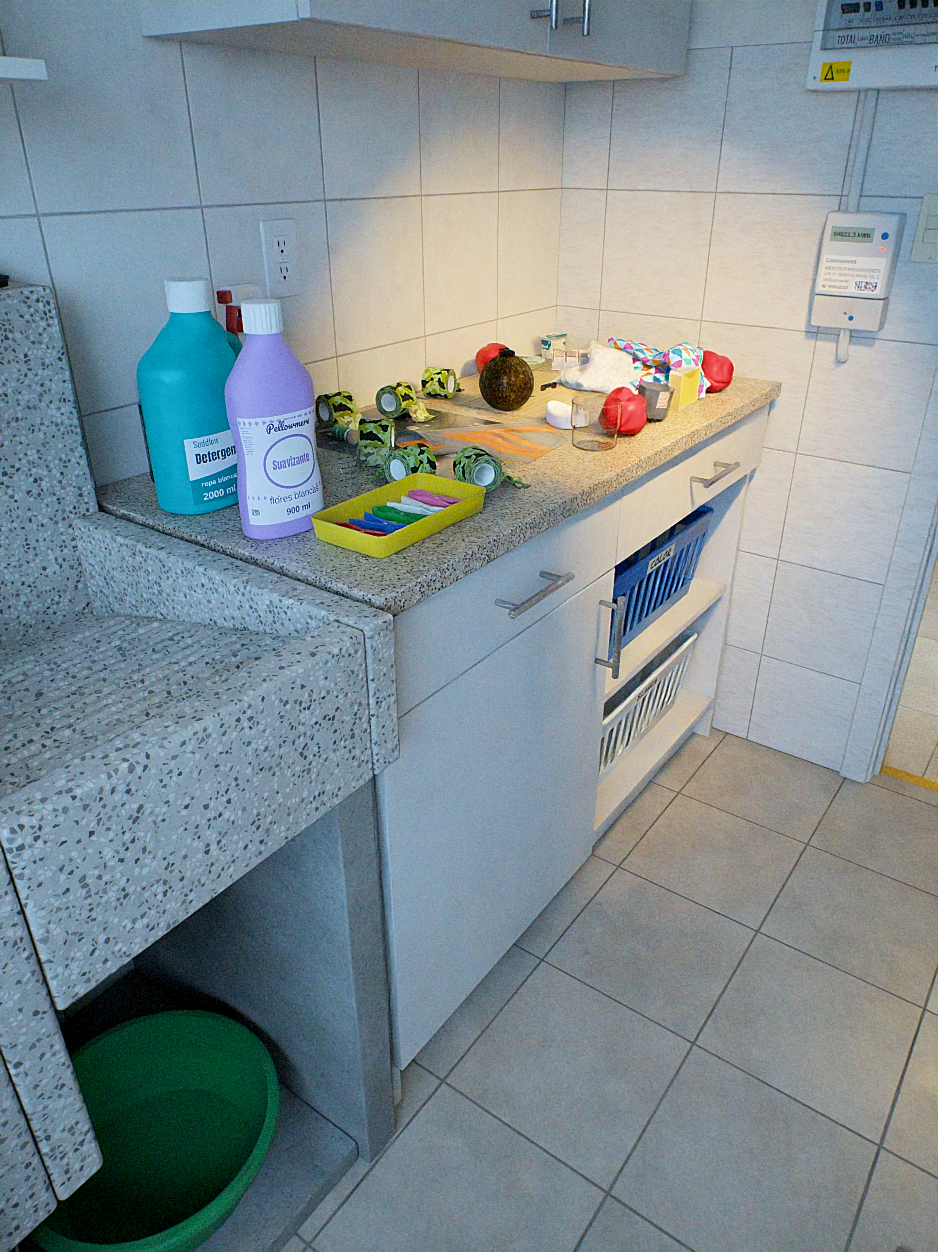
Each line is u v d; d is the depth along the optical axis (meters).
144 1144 1.294
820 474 1.902
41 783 0.668
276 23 1.019
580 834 1.668
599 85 1.861
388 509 1.153
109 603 1.173
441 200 1.684
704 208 1.832
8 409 1.048
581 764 1.576
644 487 1.466
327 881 1.069
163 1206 1.218
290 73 1.335
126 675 0.920
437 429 1.524
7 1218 0.716
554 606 1.319
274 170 1.360
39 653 1.047
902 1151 1.332
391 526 1.092
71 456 1.128
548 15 1.272
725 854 1.895
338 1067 1.247
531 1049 1.482
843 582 1.962
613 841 1.930
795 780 2.119
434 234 1.694
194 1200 1.225
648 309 1.984
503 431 1.508
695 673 2.224
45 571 1.143
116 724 0.815
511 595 1.205
